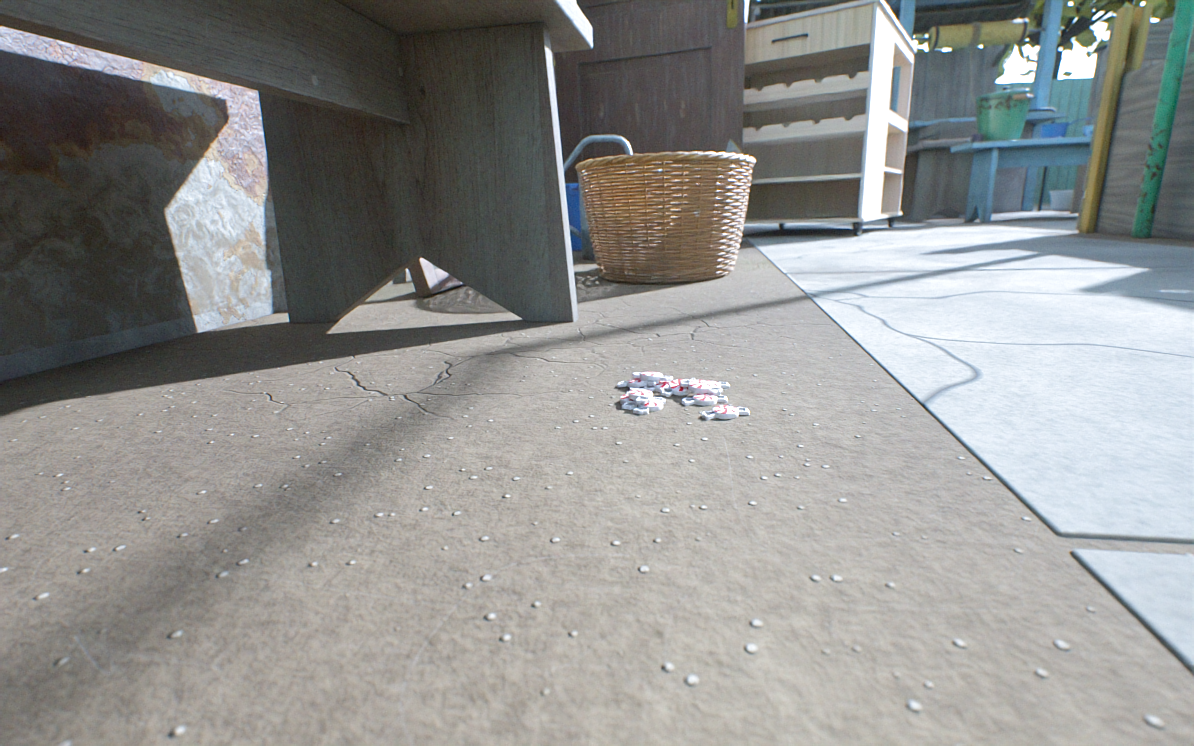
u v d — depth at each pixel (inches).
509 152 31.40
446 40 30.42
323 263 34.95
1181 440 14.51
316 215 34.21
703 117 101.56
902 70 123.19
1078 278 42.38
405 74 31.23
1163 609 8.70
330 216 34.08
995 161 132.99
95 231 28.62
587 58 105.08
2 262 24.87
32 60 25.91
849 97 102.12
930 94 287.58
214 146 35.41
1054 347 23.69
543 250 32.51
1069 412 16.63
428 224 33.22
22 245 25.59
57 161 26.94
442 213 32.91
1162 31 82.99
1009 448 14.42
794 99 107.04
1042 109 190.50
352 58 26.71
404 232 33.58
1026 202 201.91
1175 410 16.49
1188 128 71.93
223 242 36.13
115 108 29.53
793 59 104.17
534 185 31.64
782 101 108.25
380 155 32.62
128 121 30.19
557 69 107.37
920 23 276.38
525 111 30.70
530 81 30.26
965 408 17.25
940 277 45.62
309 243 34.76
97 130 28.68
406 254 33.92
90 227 28.39
